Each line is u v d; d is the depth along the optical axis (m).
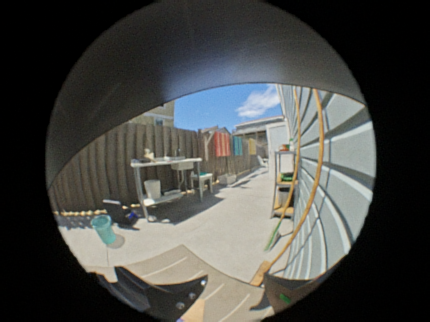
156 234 0.967
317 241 0.147
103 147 1.192
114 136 1.402
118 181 1.459
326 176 0.241
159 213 1.530
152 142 2.075
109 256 0.306
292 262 0.279
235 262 0.583
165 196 1.657
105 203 0.827
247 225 1.142
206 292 0.115
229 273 0.465
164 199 1.517
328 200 0.191
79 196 0.640
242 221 1.257
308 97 0.335
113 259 0.305
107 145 1.291
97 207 0.979
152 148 2.077
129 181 1.647
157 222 1.247
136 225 1.053
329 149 0.212
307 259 0.135
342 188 0.102
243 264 0.541
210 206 1.852
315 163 0.426
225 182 3.608
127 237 0.742
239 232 1.028
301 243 0.321
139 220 1.202
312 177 0.497
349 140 0.071
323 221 0.172
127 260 0.403
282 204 1.171
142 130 1.835
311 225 0.288
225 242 0.884
